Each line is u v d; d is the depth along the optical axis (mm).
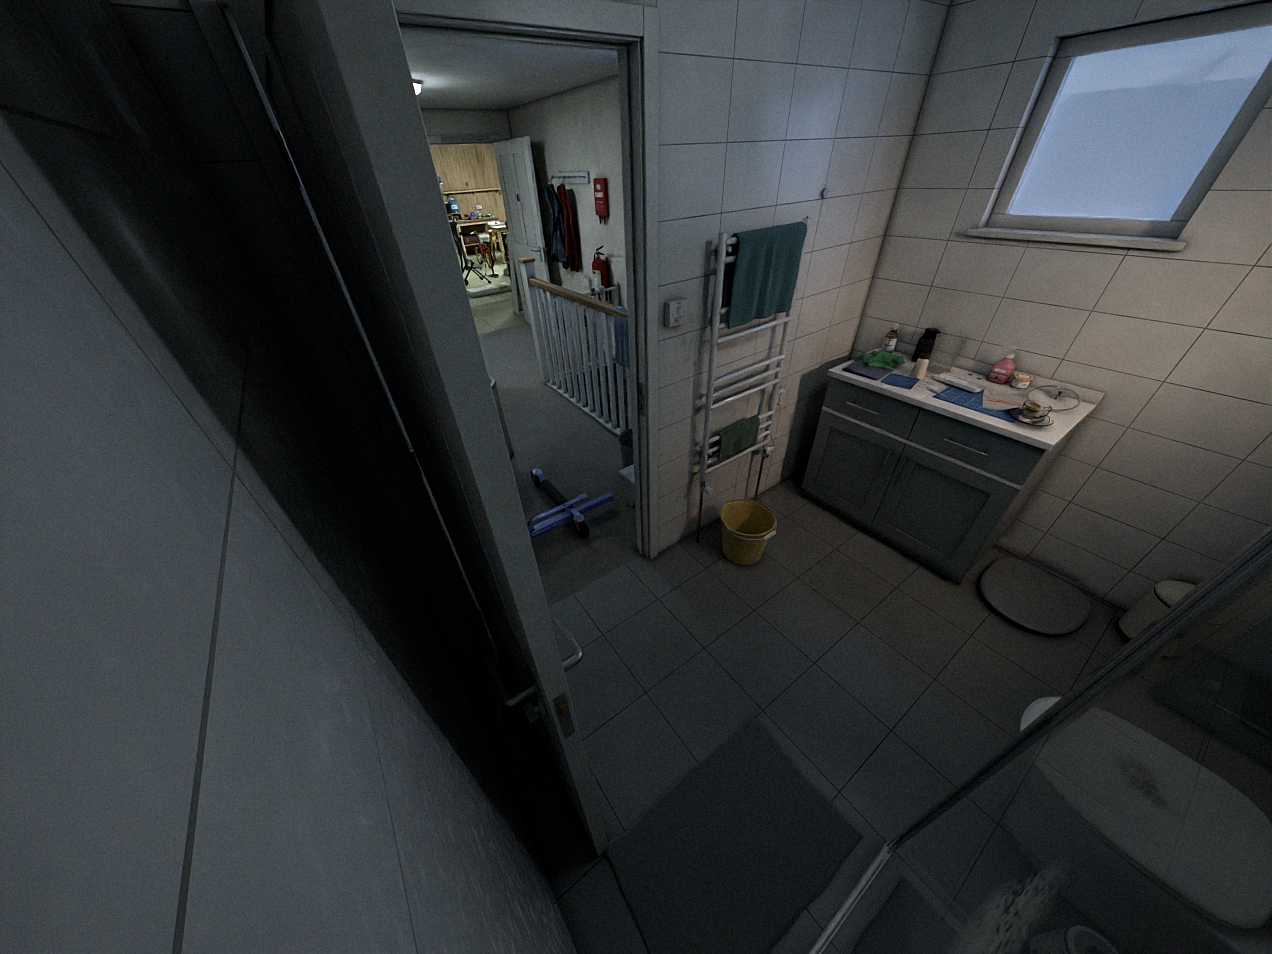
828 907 1218
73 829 101
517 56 2505
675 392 1815
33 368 155
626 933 1195
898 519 2175
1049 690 1667
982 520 1844
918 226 2027
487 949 377
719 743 1571
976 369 2041
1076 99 1574
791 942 1167
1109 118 1530
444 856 376
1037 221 1751
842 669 1773
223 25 723
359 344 1055
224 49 735
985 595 1983
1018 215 1790
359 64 246
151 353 254
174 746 141
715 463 2251
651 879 1277
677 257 1494
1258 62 1276
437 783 470
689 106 1265
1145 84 1445
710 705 1681
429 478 1166
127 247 291
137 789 121
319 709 261
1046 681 1695
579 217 4316
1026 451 1625
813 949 1117
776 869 1283
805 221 1673
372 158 268
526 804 1448
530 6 940
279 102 678
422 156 281
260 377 514
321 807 213
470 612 1711
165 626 162
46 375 160
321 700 270
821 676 1753
